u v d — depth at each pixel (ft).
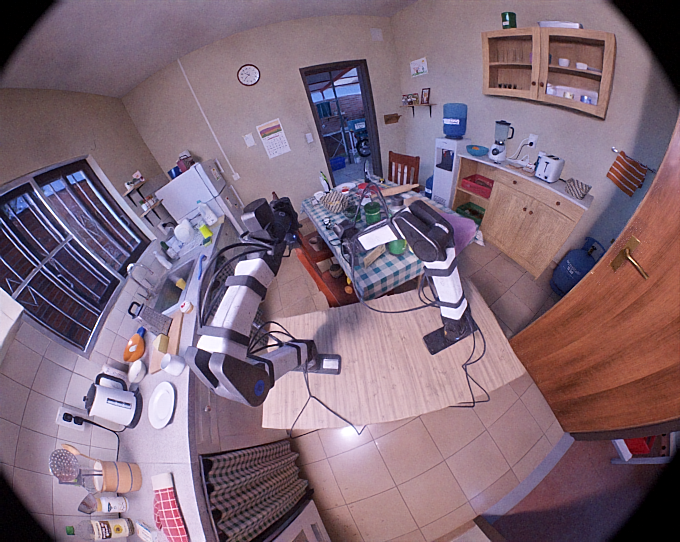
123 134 2.779
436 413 2.758
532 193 2.941
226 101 4.358
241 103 4.618
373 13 3.052
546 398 1.901
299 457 2.733
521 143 2.973
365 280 2.540
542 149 2.638
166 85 3.002
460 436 2.288
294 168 7.096
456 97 4.093
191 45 2.304
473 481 1.581
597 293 1.025
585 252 2.273
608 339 0.819
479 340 1.510
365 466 2.404
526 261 3.856
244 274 0.956
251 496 1.193
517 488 1.067
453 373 1.400
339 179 12.563
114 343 1.823
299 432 3.122
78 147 1.341
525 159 3.290
